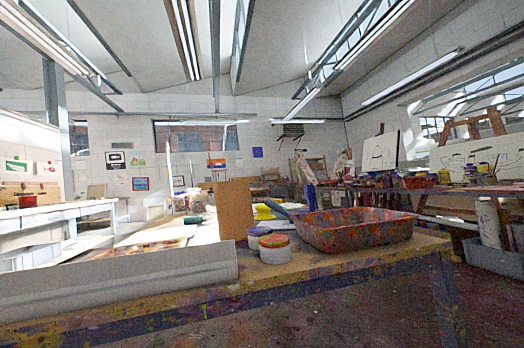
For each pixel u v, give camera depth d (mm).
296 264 317
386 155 2696
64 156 2403
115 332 236
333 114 5556
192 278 268
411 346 699
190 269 268
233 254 283
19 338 211
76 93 4117
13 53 3143
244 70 3906
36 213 1369
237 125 4869
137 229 3274
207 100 4752
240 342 776
